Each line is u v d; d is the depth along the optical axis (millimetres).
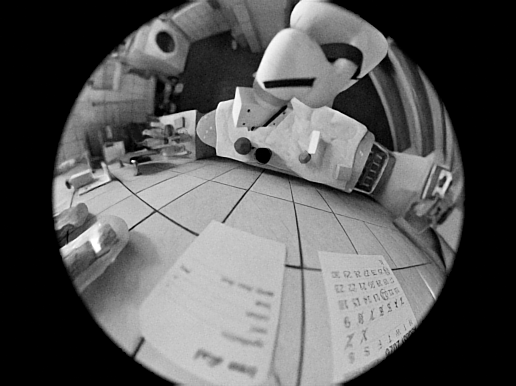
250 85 832
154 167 369
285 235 178
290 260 133
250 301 77
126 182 206
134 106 583
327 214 270
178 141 473
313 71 60
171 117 461
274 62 62
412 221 200
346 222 245
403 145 460
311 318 61
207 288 80
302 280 106
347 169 341
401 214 342
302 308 73
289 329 53
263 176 477
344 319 50
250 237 160
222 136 430
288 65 61
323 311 66
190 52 550
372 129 698
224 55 616
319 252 147
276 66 66
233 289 86
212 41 468
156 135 493
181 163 477
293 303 78
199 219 172
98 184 128
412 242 155
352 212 312
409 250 124
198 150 589
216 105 1020
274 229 188
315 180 432
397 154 394
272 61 62
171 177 303
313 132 314
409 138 384
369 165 327
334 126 299
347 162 351
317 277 108
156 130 448
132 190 182
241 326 53
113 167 287
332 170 390
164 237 117
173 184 263
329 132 320
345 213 294
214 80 832
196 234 143
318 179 426
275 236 173
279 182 440
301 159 374
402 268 84
